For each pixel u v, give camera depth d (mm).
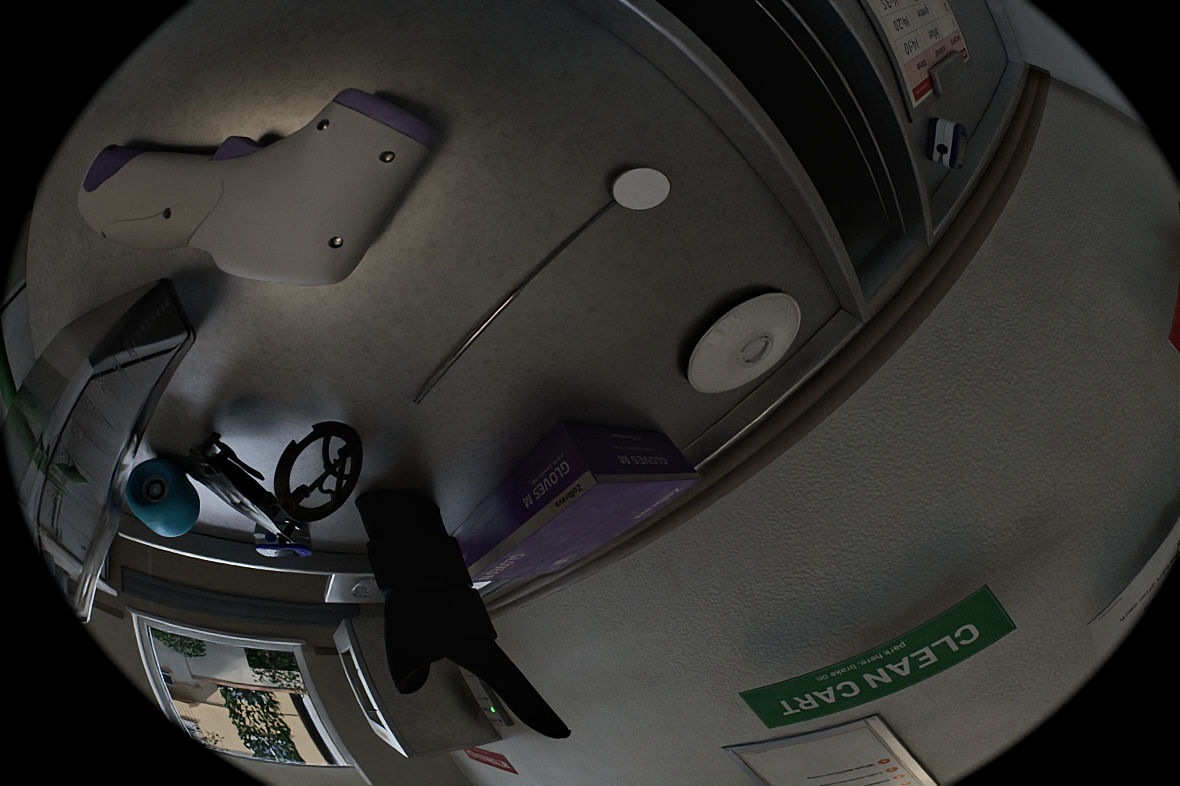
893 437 311
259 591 856
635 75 110
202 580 655
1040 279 208
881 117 147
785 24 104
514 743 439
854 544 297
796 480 371
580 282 185
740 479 411
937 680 134
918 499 269
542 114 113
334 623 979
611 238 172
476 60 85
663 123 133
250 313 114
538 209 146
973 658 122
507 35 79
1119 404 112
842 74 128
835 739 148
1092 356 151
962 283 285
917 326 317
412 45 69
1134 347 98
